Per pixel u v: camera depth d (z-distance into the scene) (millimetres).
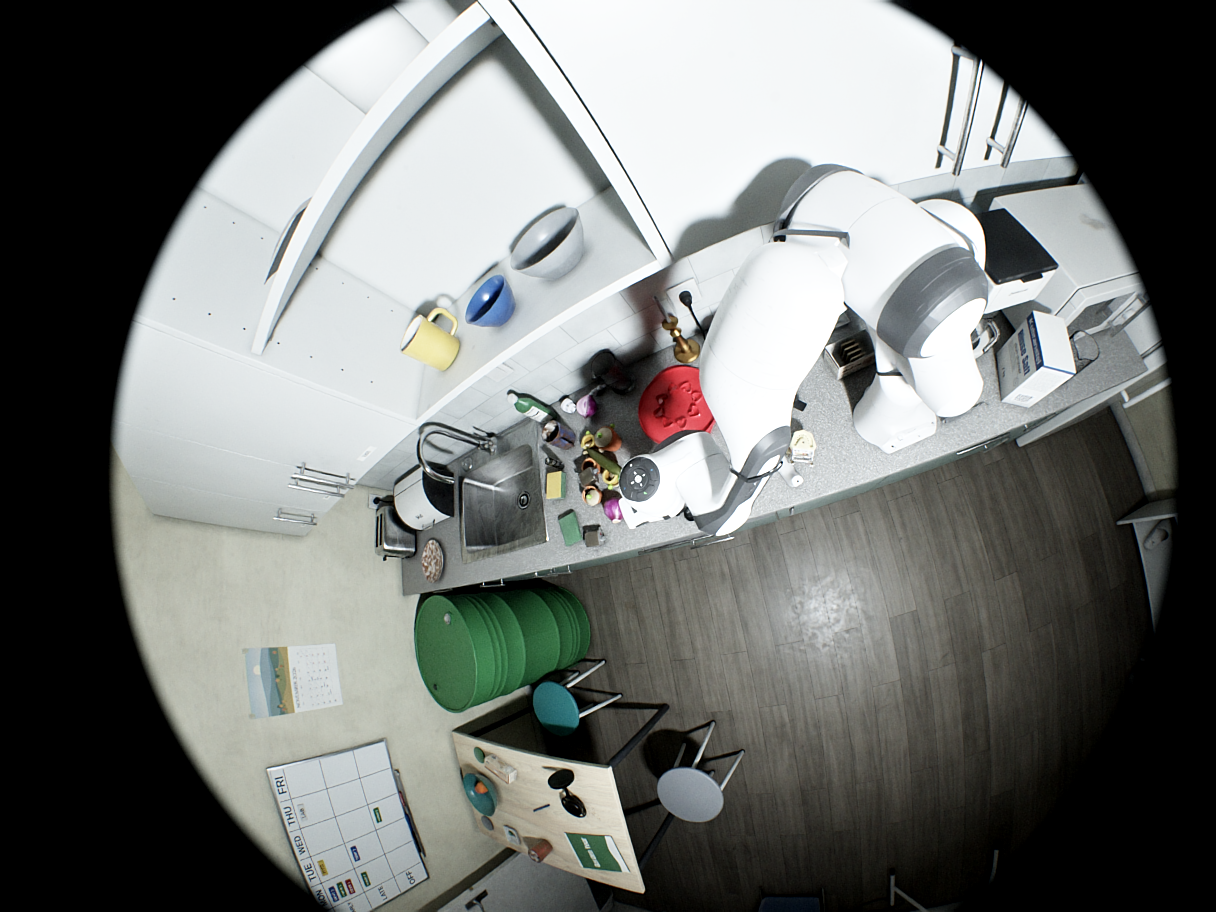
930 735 994
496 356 486
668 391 971
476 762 1242
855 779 1092
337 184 175
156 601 406
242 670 633
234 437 399
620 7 106
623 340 956
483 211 464
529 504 1375
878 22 93
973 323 157
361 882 532
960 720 944
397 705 1188
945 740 948
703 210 314
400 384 561
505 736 1657
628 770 1610
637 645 1784
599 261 429
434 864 849
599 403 1099
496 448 1295
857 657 1275
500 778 1090
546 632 1604
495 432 1302
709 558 1719
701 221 329
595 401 1073
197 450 368
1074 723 599
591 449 1006
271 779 520
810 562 1486
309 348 383
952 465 1242
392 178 340
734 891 1099
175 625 449
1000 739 803
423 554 1397
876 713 1156
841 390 760
